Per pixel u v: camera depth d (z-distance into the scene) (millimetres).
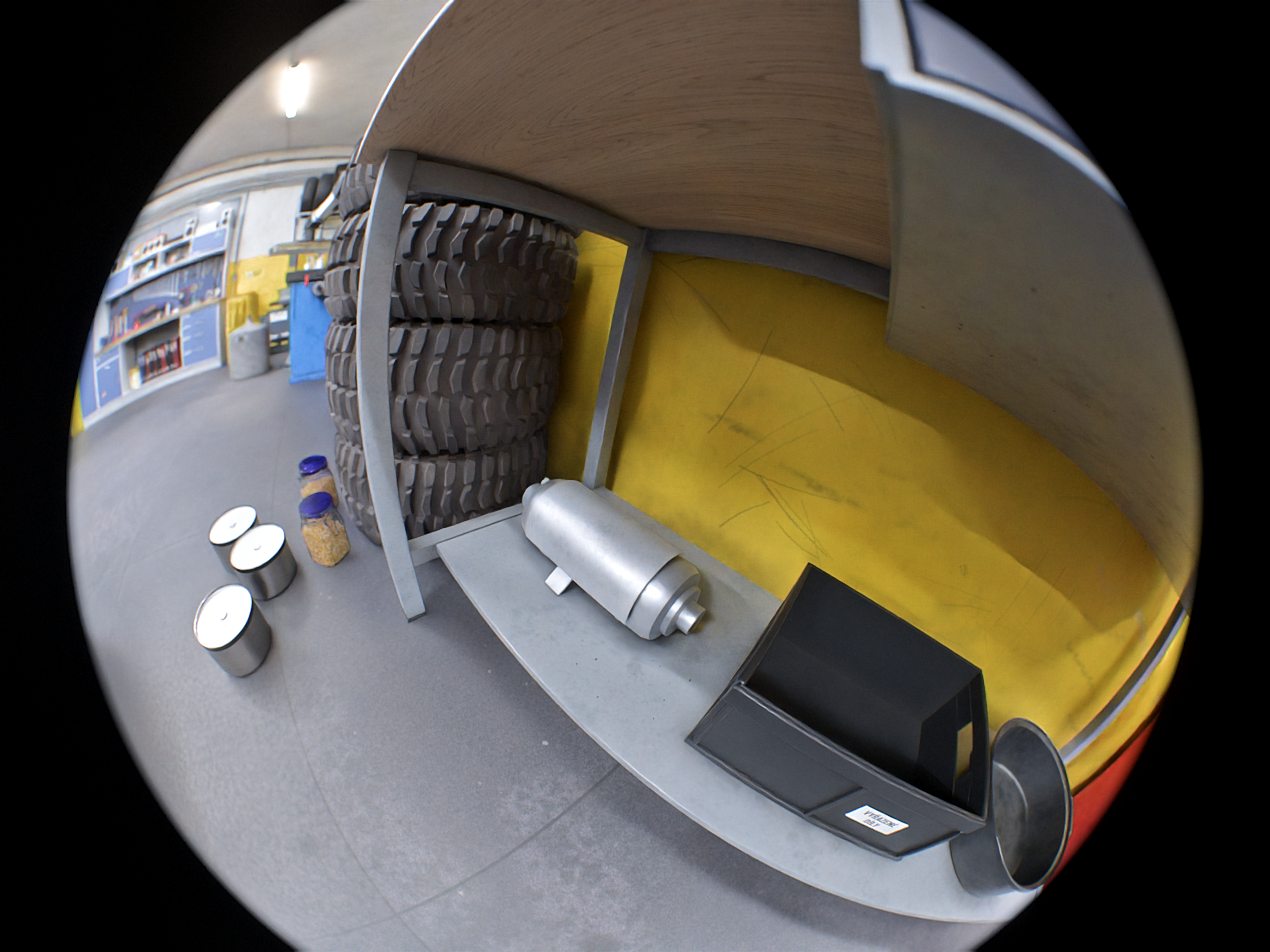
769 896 246
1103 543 187
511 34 63
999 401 269
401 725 408
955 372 292
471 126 194
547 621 507
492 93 138
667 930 200
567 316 932
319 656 435
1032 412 198
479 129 203
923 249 93
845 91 79
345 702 391
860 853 204
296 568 573
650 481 891
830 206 263
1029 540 330
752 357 632
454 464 678
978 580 415
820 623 502
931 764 273
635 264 634
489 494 782
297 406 1341
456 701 489
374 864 176
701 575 688
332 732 331
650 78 125
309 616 494
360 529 713
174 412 826
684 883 280
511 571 581
